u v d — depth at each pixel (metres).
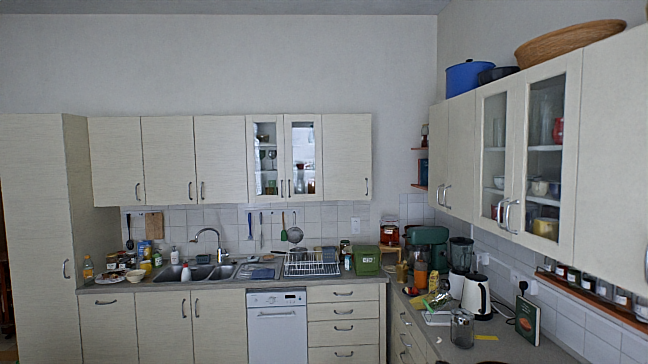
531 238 1.190
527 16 1.654
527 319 1.514
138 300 2.251
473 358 1.397
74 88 2.663
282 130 2.440
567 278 1.356
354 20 2.729
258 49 2.710
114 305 2.246
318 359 2.353
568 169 1.015
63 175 2.156
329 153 2.472
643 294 0.796
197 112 2.728
